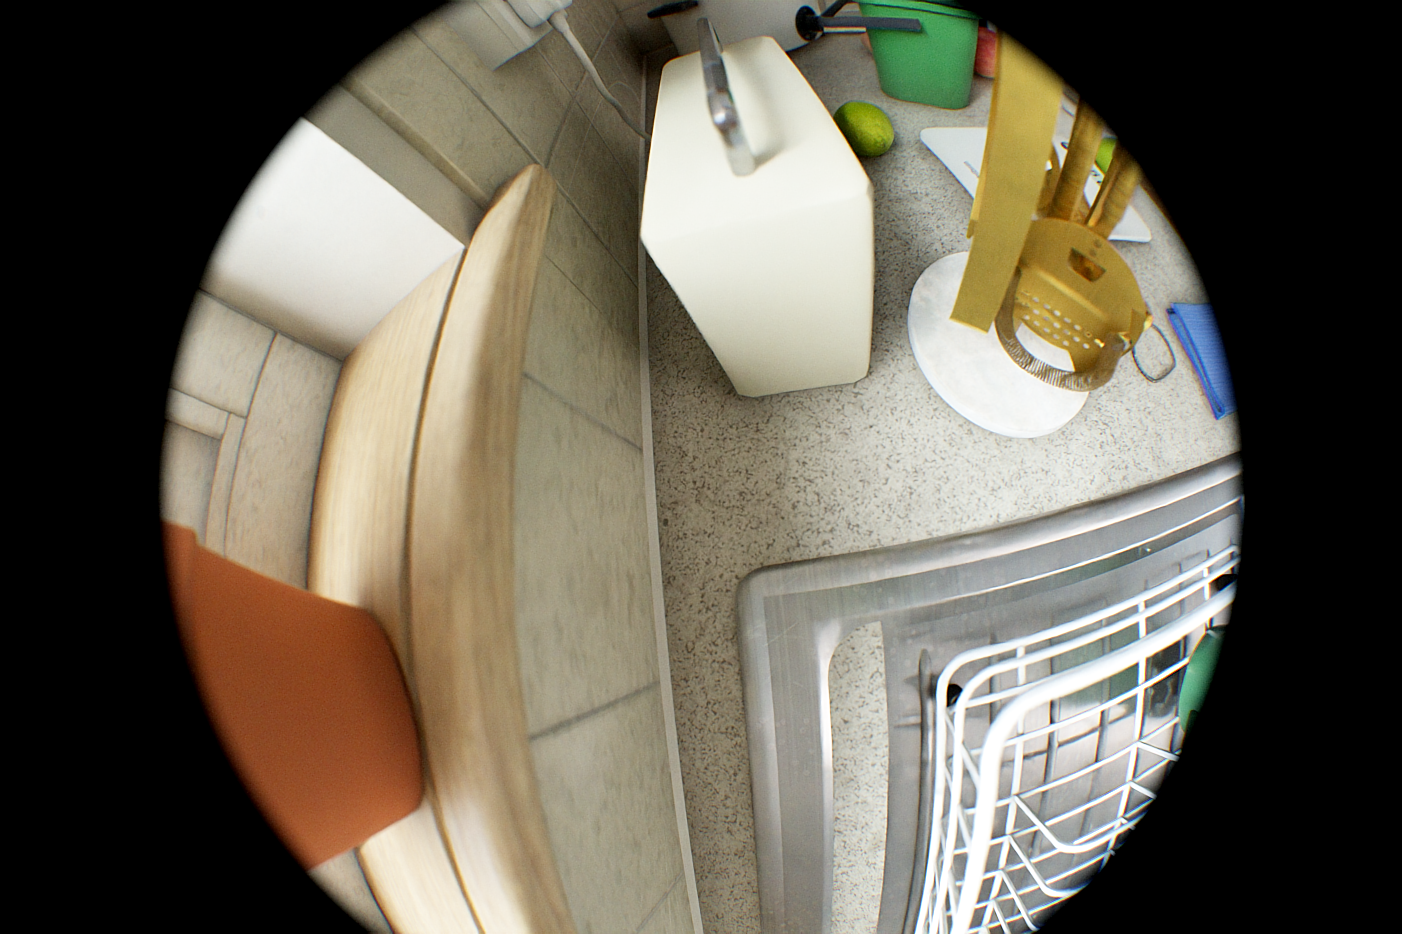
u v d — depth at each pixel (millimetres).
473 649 87
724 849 195
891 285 238
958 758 114
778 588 222
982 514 191
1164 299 141
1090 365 126
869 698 193
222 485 93
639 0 371
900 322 231
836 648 206
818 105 117
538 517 159
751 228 117
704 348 277
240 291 85
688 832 206
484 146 130
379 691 77
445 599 88
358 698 68
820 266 134
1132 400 156
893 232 245
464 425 100
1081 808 103
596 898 117
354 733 61
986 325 141
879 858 161
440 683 84
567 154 210
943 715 158
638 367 284
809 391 243
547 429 173
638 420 270
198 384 73
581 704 157
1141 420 151
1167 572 129
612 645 192
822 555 221
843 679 201
